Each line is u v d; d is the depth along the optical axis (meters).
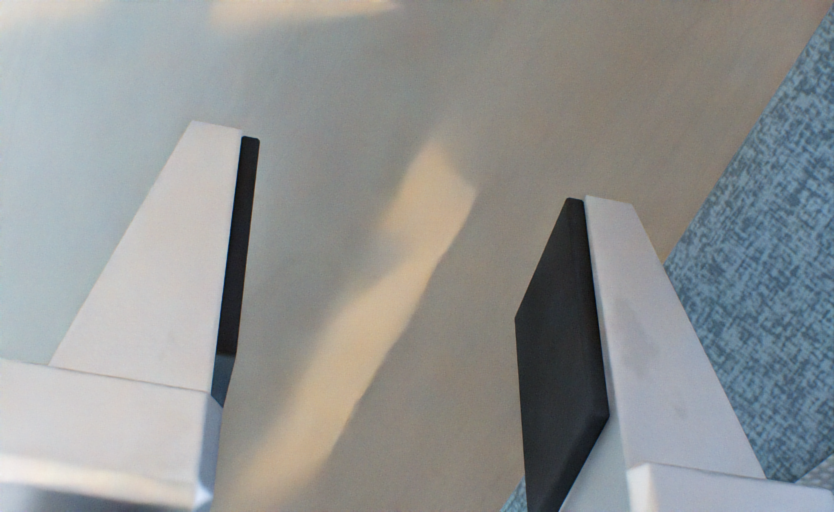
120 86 0.201
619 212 0.157
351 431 0.323
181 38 0.203
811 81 0.200
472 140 0.278
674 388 0.139
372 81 0.242
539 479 0.149
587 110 0.302
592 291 0.148
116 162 0.210
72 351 0.124
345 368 0.302
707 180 0.374
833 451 0.201
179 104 0.212
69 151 0.202
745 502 0.126
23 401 0.115
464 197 0.290
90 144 0.204
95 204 0.213
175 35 0.202
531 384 0.158
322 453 0.320
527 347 0.163
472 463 0.388
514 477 0.418
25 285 0.214
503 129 0.283
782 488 0.128
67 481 0.112
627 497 0.126
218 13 0.205
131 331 0.127
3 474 0.111
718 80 0.339
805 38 0.359
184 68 0.208
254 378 0.278
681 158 0.353
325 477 0.329
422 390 0.335
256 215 0.244
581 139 0.309
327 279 0.274
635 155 0.333
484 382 0.358
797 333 0.202
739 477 0.128
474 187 0.290
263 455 0.302
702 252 0.211
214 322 0.131
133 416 0.116
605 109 0.308
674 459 0.133
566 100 0.293
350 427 0.322
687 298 0.212
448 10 0.244
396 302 0.299
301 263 0.263
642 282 0.150
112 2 0.189
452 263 0.305
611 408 0.137
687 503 0.124
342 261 0.273
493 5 0.252
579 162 0.316
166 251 0.136
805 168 0.200
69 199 0.208
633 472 0.127
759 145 0.205
